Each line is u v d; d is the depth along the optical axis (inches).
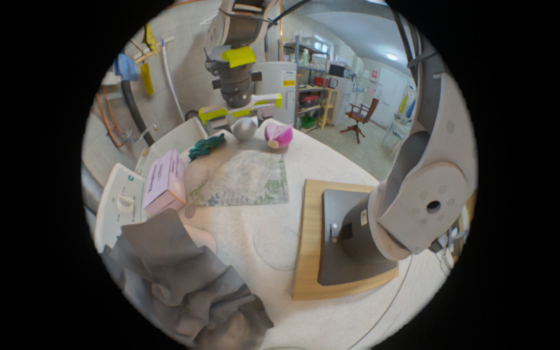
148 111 17.20
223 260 4.82
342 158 10.21
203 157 10.68
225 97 6.25
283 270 4.65
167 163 6.99
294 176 8.88
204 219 6.45
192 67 20.36
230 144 11.90
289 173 9.08
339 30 29.13
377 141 78.58
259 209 7.14
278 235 6.04
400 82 53.48
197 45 14.73
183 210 6.68
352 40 37.82
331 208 5.75
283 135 9.19
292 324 2.07
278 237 5.96
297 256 5.17
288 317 2.49
